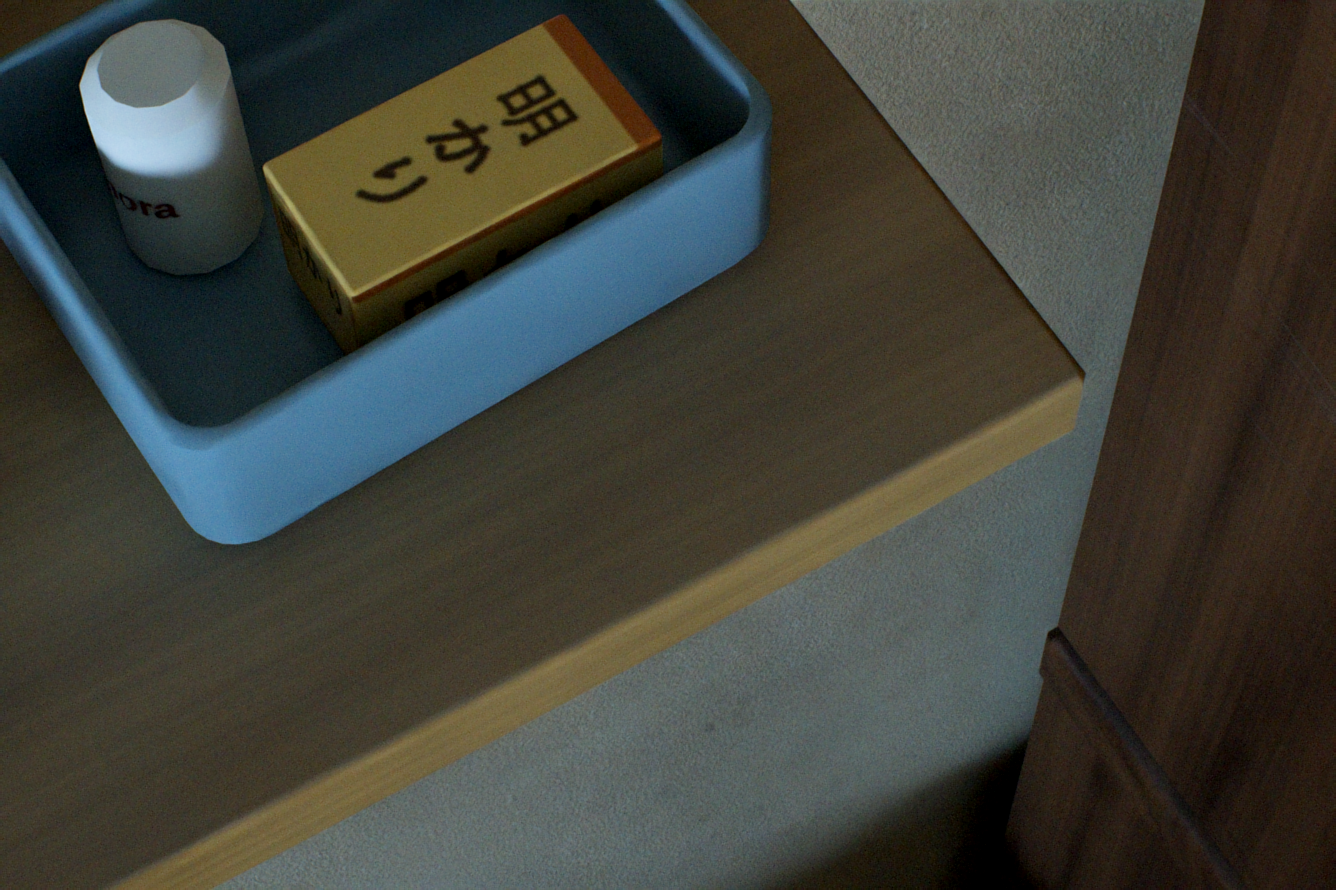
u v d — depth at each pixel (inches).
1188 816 30.86
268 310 14.75
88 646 13.83
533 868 32.72
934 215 15.16
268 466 13.48
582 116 14.08
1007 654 35.89
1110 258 27.93
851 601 31.44
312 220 13.76
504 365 14.15
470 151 13.97
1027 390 14.55
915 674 34.56
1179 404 26.08
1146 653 29.87
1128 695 30.97
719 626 29.93
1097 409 30.93
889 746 36.23
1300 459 24.24
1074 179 26.08
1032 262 27.01
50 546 14.14
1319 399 23.36
